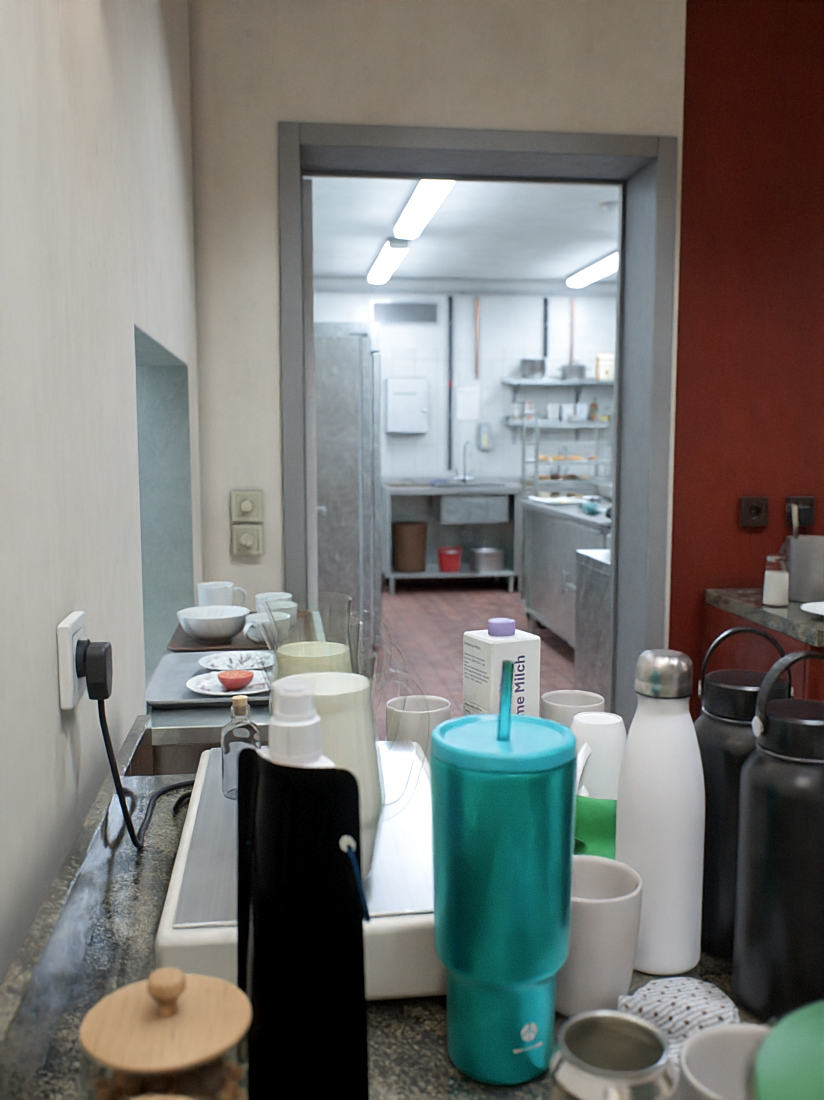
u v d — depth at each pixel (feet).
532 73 8.780
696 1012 2.359
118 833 3.403
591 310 29.967
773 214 9.195
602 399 30.315
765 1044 1.449
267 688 5.447
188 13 8.322
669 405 9.233
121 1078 1.892
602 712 4.073
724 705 2.752
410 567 28.376
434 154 8.882
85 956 2.815
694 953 2.724
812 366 9.406
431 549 30.116
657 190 8.997
